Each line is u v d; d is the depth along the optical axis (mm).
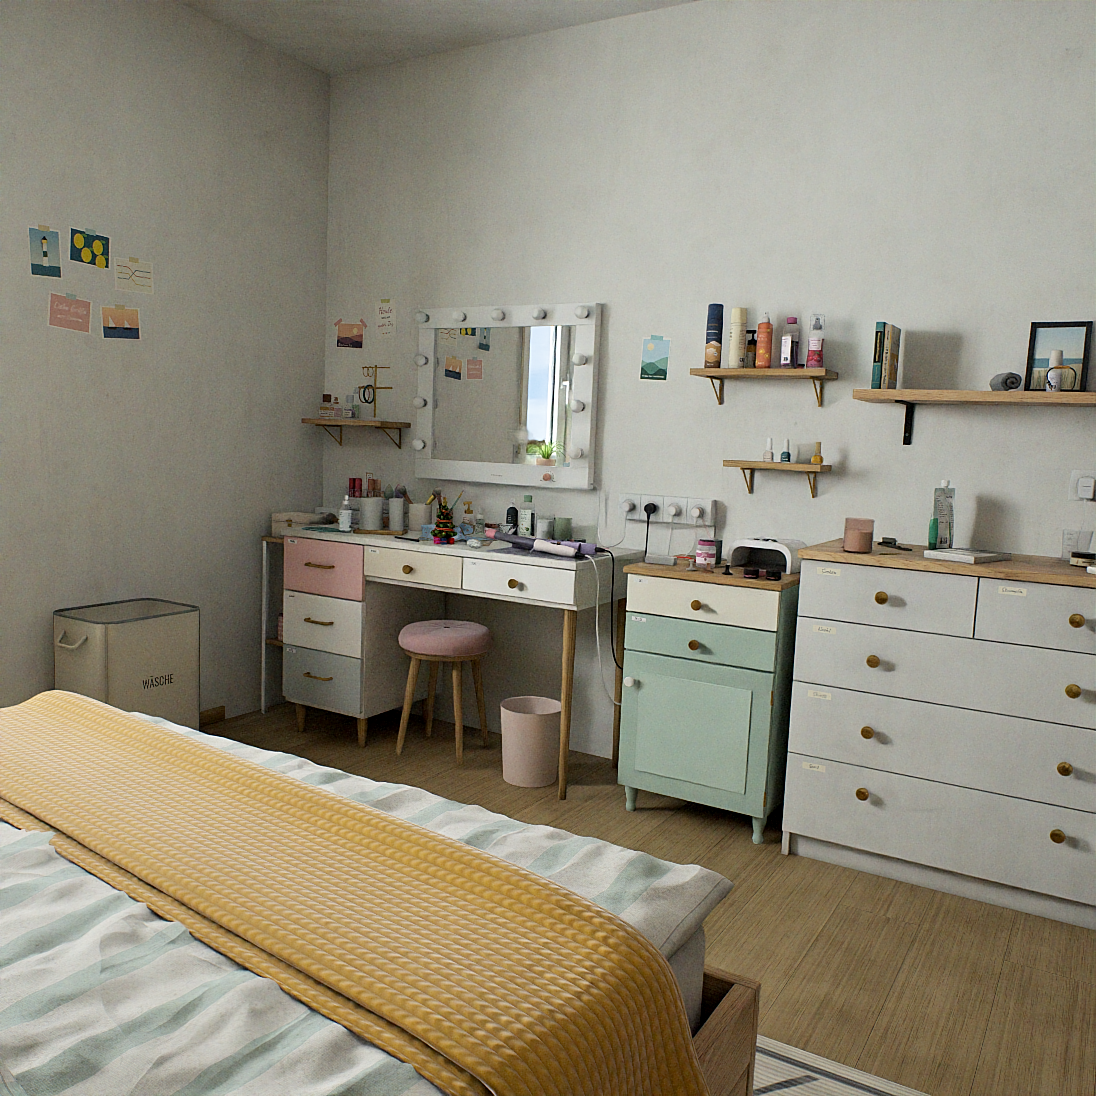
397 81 3715
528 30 3371
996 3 2661
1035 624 2324
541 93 3402
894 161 2827
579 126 3336
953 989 2058
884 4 2808
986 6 2674
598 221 3327
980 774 2412
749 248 3066
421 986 944
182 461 3448
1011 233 2686
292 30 3453
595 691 3471
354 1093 815
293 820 1333
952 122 2740
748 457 3119
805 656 2617
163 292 3316
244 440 3681
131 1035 885
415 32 3428
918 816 2496
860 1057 1814
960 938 2277
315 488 4028
